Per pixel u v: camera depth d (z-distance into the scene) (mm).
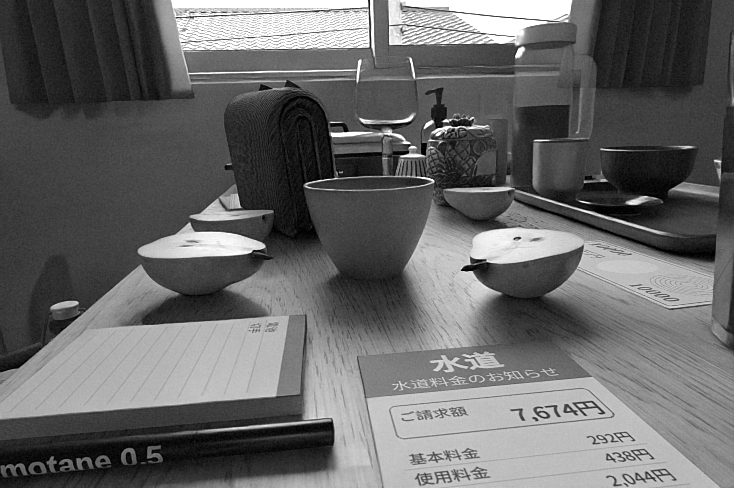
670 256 385
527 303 295
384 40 1155
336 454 164
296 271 382
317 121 481
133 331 253
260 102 485
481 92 1161
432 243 458
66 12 925
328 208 326
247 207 606
